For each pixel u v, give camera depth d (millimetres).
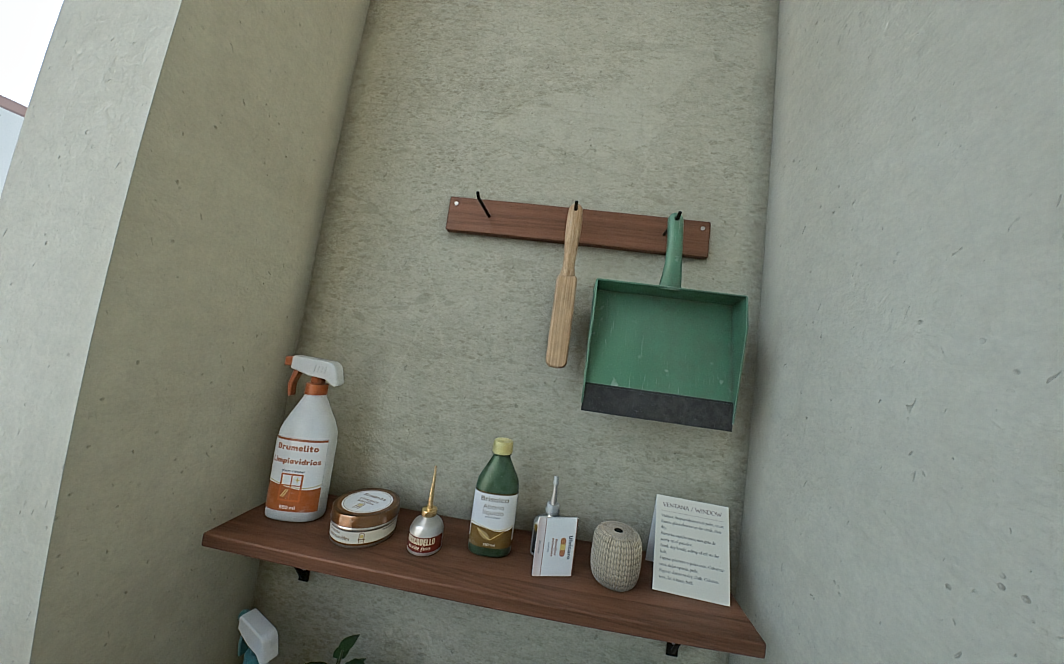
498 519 506
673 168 639
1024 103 254
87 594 374
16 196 382
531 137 663
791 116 575
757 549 523
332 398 641
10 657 330
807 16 558
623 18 675
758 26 655
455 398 625
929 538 287
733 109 642
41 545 339
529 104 670
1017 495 233
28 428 353
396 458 622
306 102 598
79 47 397
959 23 309
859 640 336
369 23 713
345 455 629
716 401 516
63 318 362
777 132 614
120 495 399
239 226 509
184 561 484
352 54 692
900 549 310
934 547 282
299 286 642
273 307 590
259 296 560
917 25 353
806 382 465
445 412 624
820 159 489
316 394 543
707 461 587
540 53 679
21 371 360
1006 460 242
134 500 414
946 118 314
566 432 607
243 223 515
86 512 368
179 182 422
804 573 422
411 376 635
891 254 358
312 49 593
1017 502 233
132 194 376
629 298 568
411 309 647
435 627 590
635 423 601
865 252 392
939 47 327
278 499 517
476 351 631
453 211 640
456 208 641
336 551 467
